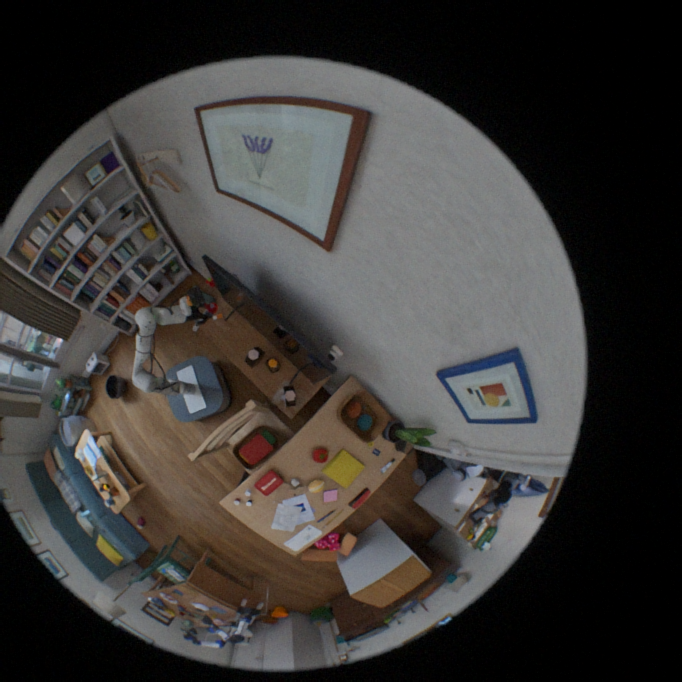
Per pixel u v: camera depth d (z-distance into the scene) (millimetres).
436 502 1218
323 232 422
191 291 693
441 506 1116
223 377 1764
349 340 807
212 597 747
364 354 791
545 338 95
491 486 764
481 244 149
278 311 1206
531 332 129
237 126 212
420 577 666
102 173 445
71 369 1491
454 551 852
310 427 1031
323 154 216
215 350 1871
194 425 1746
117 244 1015
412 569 718
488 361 262
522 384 179
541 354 115
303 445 1014
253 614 645
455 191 119
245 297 773
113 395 1698
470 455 513
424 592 500
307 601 1245
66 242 619
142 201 936
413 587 630
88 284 1060
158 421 1748
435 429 687
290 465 995
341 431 1025
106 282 1230
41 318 738
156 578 1257
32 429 1005
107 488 1134
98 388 1804
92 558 667
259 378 1160
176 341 1892
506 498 370
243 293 749
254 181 393
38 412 997
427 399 611
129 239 1219
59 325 983
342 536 1362
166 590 701
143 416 1755
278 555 1470
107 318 1466
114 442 1691
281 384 1153
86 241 813
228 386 1787
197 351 1872
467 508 806
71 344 1334
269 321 788
